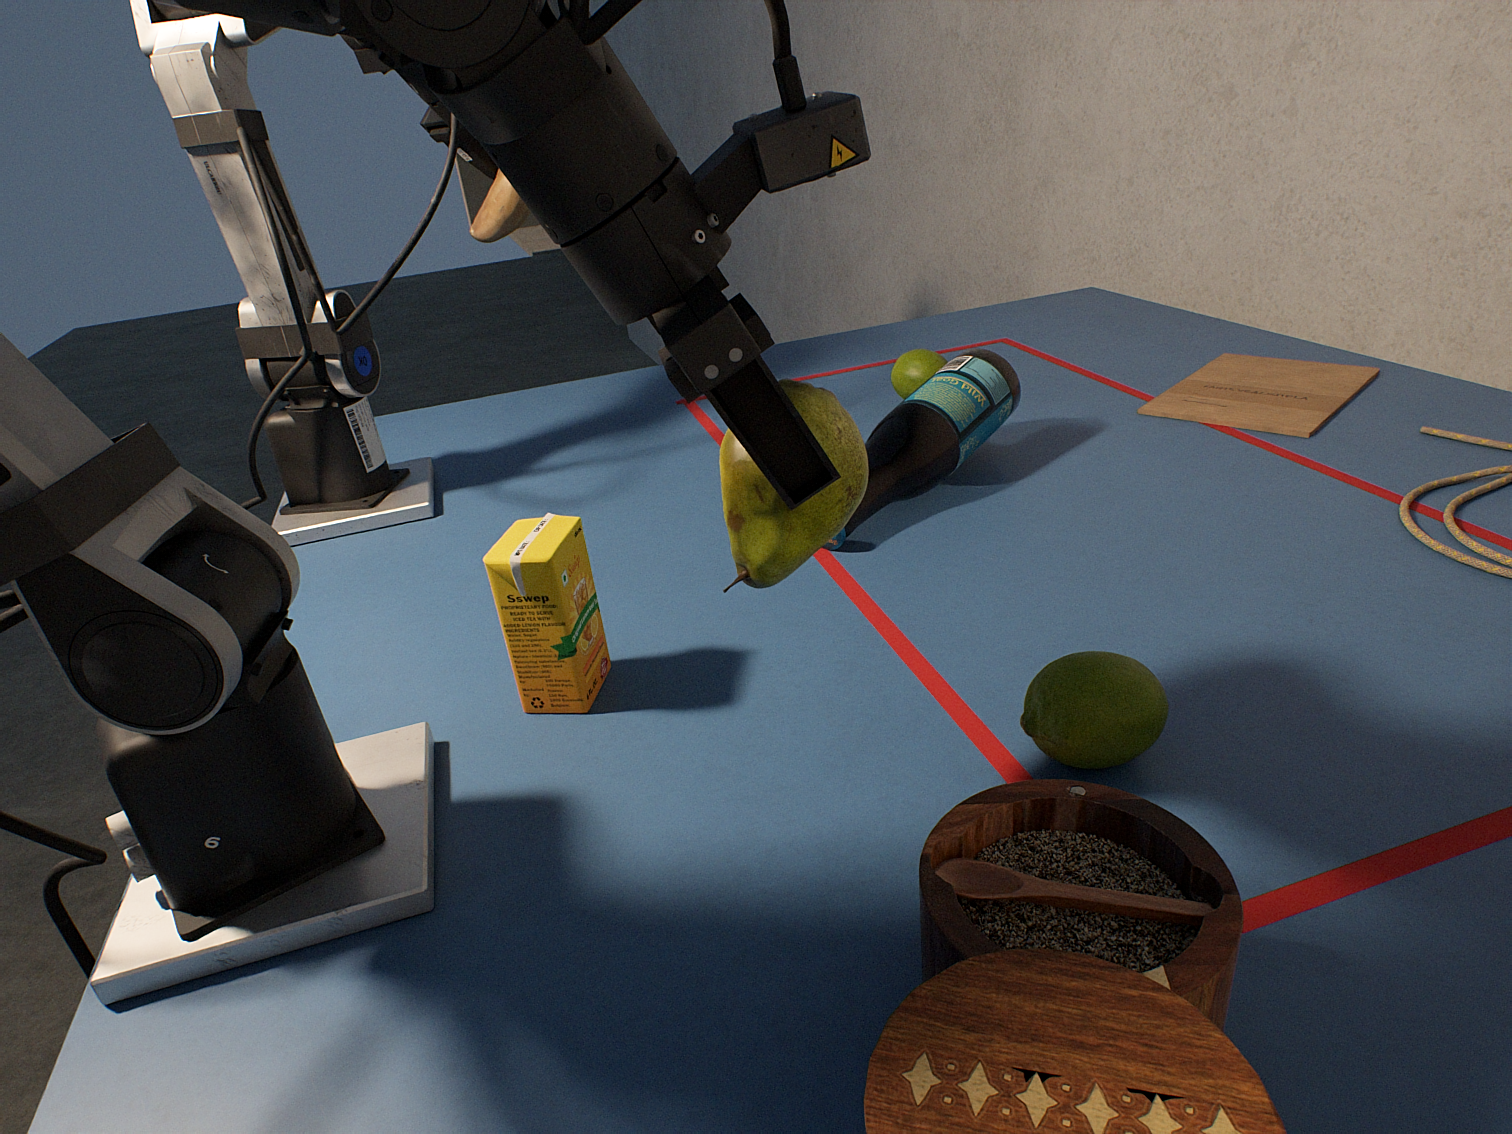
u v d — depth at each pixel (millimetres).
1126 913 316
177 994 405
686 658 601
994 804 355
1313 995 348
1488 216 951
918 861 427
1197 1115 234
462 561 769
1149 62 1320
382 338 6313
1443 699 488
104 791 2111
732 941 399
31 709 2466
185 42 701
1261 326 1246
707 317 320
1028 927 323
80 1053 384
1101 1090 242
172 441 4611
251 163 690
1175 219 1343
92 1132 352
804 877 426
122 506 381
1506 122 915
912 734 509
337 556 806
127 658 370
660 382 1184
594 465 939
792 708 541
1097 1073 246
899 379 976
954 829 346
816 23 2266
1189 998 279
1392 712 483
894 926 397
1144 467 791
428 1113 344
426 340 6102
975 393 787
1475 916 371
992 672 552
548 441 1022
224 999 400
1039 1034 257
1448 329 1015
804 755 503
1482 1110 306
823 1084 338
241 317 815
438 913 430
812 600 650
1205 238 1300
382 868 438
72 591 357
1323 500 702
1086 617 594
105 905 1787
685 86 3360
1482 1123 302
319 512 860
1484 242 960
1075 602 611
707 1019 366
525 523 555
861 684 555
